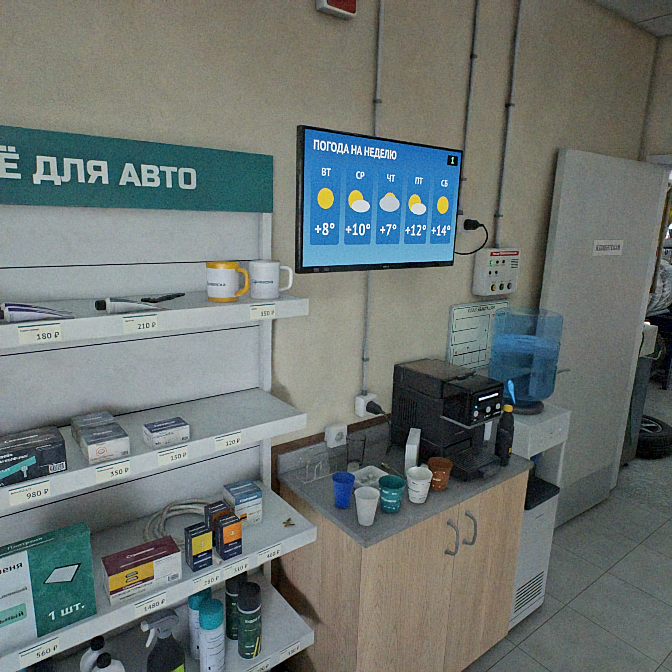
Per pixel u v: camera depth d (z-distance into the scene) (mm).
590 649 2127
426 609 1679
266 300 1303
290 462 1779
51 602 1037
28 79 1126
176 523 1430
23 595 1001
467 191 2089
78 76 1182
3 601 981
